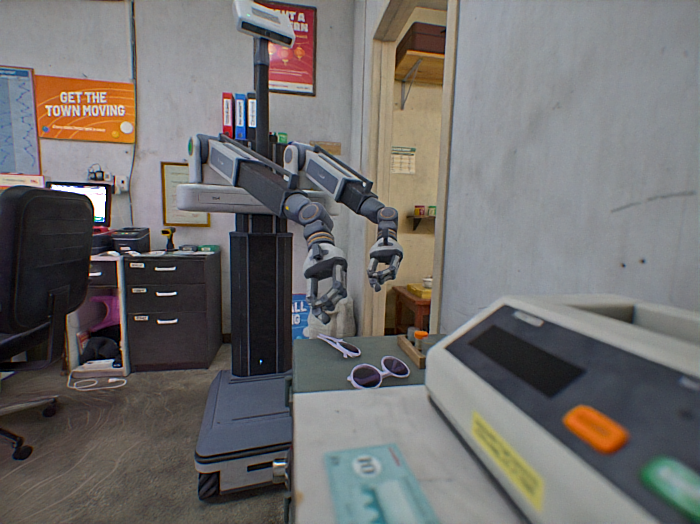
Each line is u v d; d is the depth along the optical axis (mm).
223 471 1091
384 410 347
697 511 136
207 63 2325
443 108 995
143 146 2316
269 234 1401
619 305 340
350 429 314
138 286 1958
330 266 632
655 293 428
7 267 1093
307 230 694
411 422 327
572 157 554
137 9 2211
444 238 1001
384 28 1756
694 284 386
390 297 2785
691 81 390
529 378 246
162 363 2055
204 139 1107
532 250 644
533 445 203
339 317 2138
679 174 402
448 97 964
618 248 476
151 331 2002
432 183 2730
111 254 2012
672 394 183
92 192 2051
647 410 183
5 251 1085
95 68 2209
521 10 678
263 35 1206
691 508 138
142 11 2218
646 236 439
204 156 1116
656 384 192
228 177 1003
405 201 2707
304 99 2470
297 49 2414
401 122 2622
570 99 559
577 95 545
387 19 1679
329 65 2473
